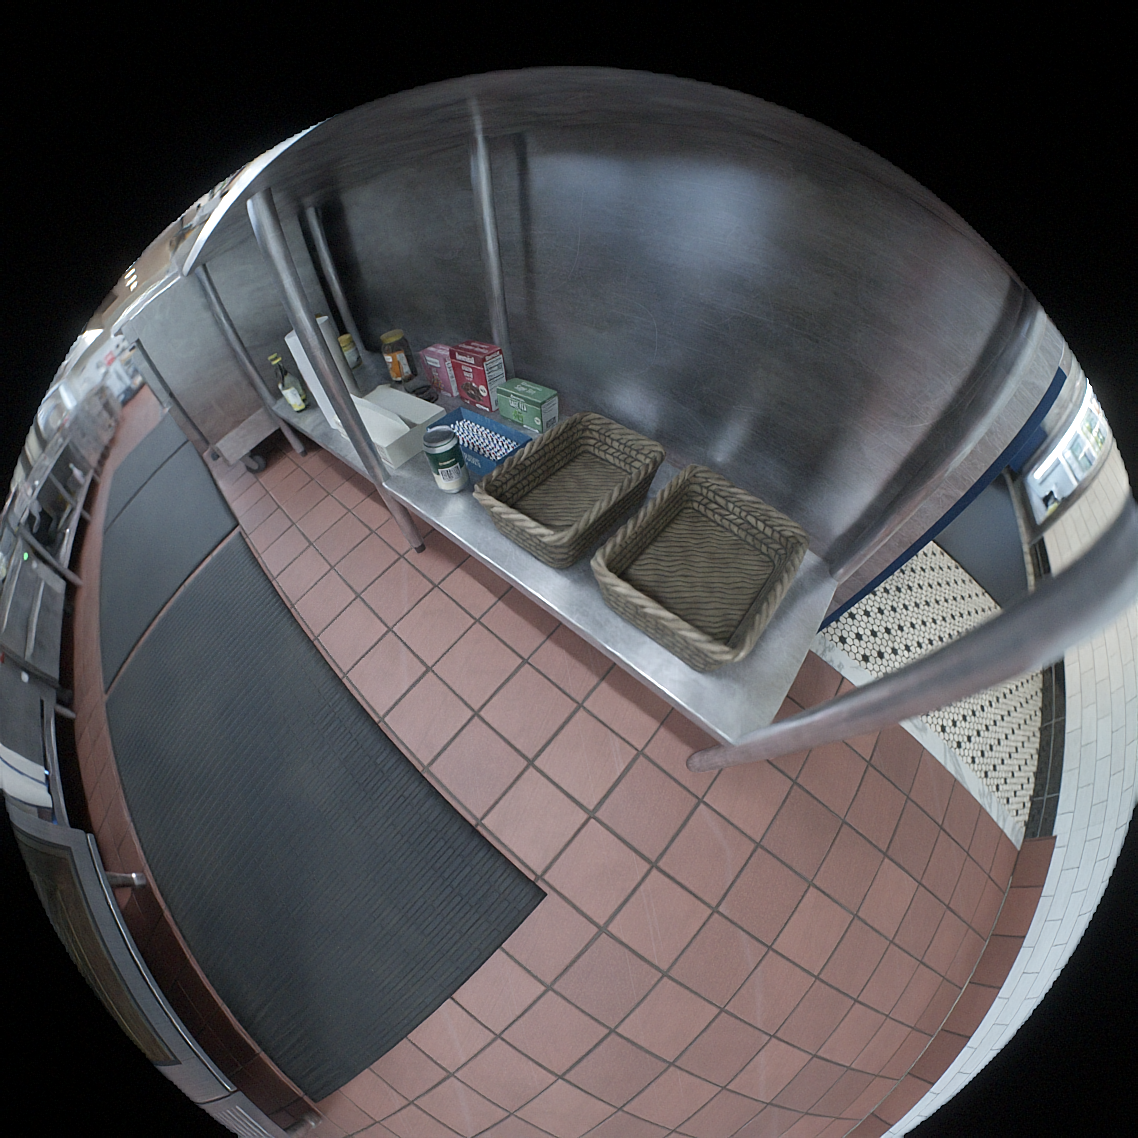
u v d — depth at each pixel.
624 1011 0.500
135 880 0.476
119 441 1.860
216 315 0.508
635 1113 0.392
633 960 0.542
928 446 0.340
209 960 0.459
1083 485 0.507
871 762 0.671
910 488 0.360
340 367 0.641
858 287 0.248
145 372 0.457
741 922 0.562
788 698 0.738
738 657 0.407
